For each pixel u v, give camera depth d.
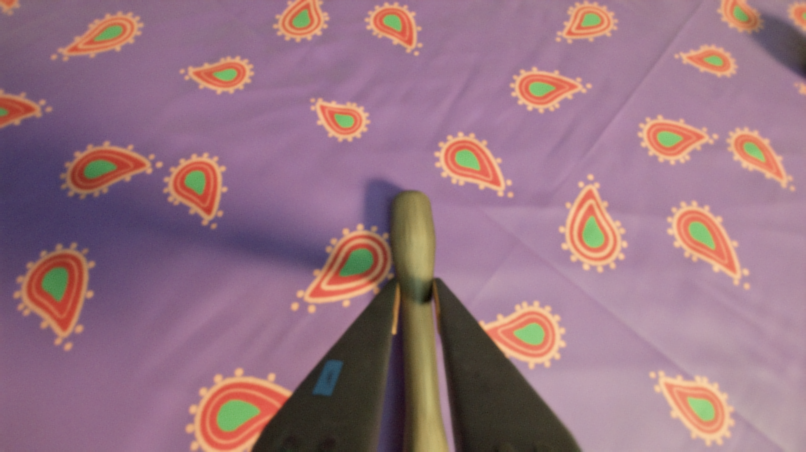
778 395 0.175
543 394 0.171
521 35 0.265
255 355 0.172
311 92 0.235
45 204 0.196
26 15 0.252
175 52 0.244
